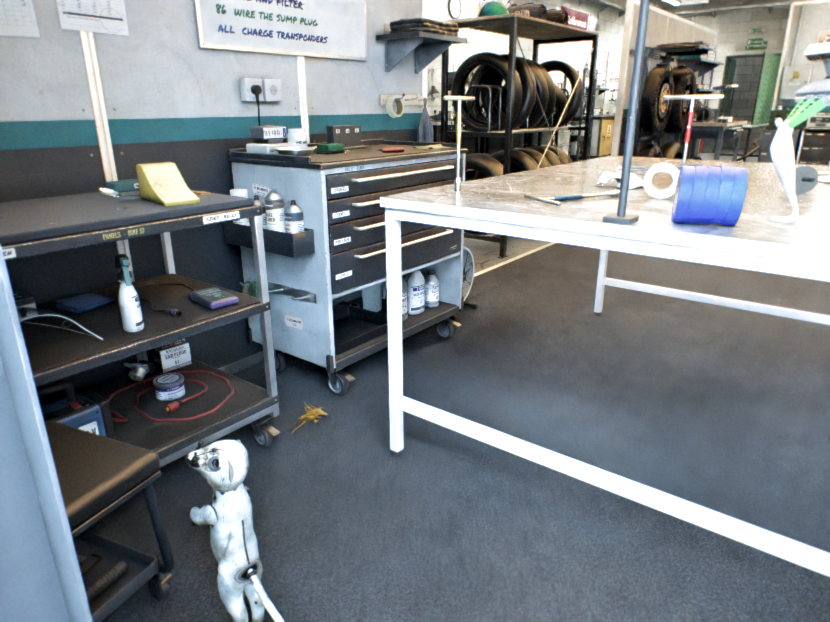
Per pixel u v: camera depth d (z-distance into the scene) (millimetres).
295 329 2300
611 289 3683
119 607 1360
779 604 1359
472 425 1707
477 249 4725
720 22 13087
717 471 1852
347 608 1354
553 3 10599
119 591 1223
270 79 2348
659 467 1874
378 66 2878
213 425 1776
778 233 1171
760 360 2652
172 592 1401
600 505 1698
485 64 4310
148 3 1961
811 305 3371
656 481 1804
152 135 2061
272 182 2151
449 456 1939
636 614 1334
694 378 2481
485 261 4360
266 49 2338
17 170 1759
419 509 1685
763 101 9490
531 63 4561
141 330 1604
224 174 2319
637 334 2959
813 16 9086
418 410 1812
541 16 4537
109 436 1619
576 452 1957
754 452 1952
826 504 1697
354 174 2110
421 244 2518
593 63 5063
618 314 3243
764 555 1506
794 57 9363
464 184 1923
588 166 2465
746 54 12948
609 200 1586
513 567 1472
